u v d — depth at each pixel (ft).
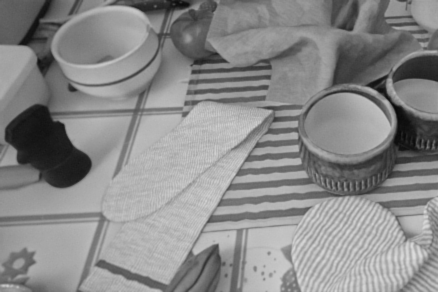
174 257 1.254
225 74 1.697
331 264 1.235
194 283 1.115
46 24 1.709
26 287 1.142
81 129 1.541
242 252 1.274
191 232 1.295
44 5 1.876
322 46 1.456
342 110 1.493
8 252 1.274
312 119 1.437
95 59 1.681
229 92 1.642
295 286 1.215
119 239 1.286
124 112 1.587
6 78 1.427
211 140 1.481
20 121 1.224
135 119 1.568
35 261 1.258
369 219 1.313
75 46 1.622
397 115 1.389
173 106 1.604
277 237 1.301
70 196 1.383
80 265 1.251
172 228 1.304
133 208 1.336
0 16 1.637
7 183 1.394
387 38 1.620
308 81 1.604
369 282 1.120
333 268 1.227
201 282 1.118
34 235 1.305
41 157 1.296
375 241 1.273
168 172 1.408
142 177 1.410
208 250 1.190
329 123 1.507
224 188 1.386
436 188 1.397
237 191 1.391
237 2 1.603
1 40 1.656
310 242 1.270
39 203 1.368
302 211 1.349
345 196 1.375
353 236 1.285
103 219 1.336
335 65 1.467
